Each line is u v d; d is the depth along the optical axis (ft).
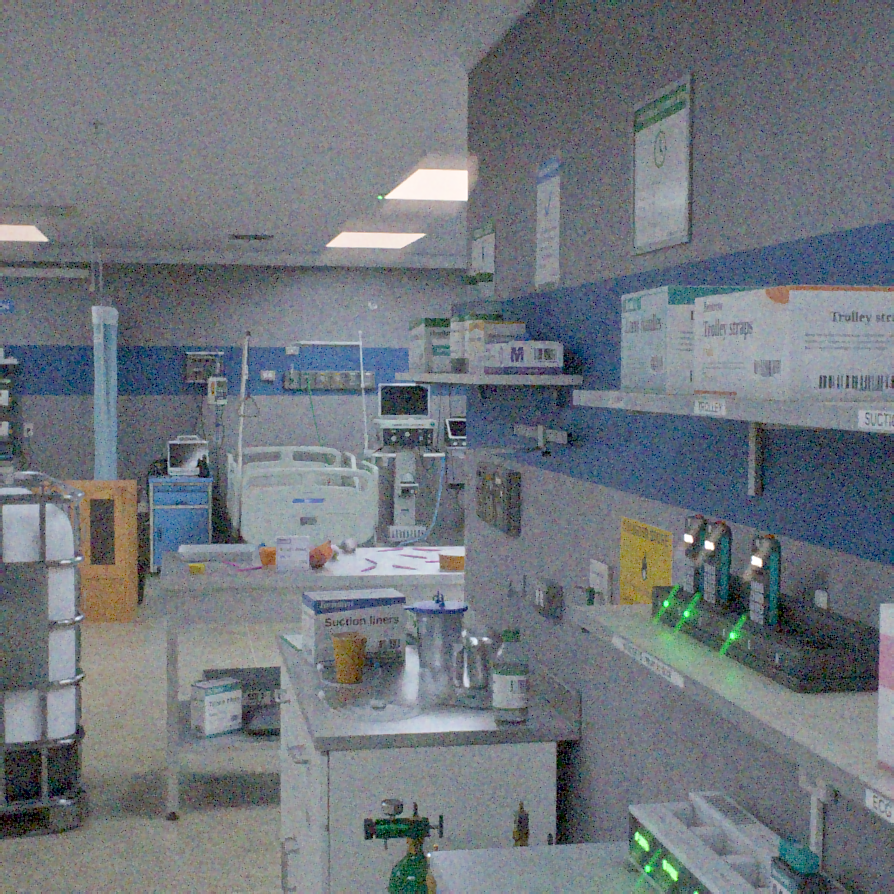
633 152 8.910
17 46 14.658
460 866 7.136
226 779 19.230
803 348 5.005
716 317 5.701
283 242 37.406
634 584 8.966
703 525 6.887
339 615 12.224
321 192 26.724
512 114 12.216
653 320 6.454
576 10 10.243
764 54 6.968
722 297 5.638
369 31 13.936
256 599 17.512
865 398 5.051
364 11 13.156
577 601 10.295
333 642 11.608
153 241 37.284
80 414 39.799
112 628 30.306
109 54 15.013
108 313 36.934
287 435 40.817
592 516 9.910
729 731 7.457
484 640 11.679
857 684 5.469
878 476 5.854
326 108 18.078
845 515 6.146
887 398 5.064
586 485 10.052
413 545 39.552
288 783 12.918
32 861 16.007
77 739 17.071
